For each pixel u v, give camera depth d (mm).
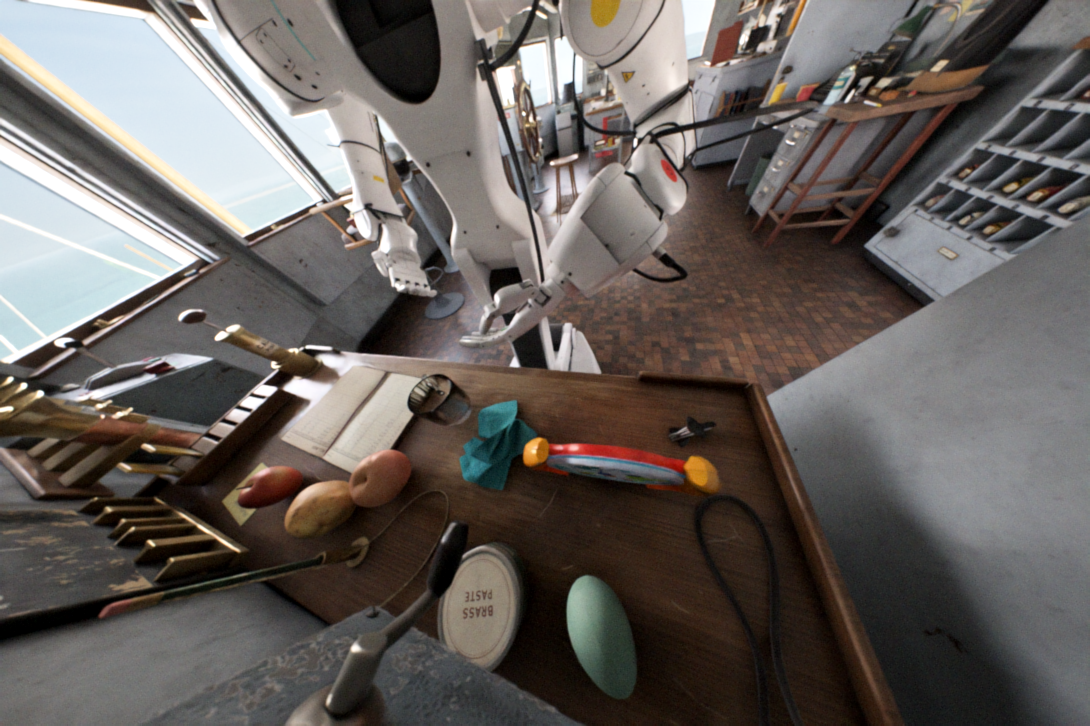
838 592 187
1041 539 163
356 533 314
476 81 248
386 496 297
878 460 260
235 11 223
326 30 223
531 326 264
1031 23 1159
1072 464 155
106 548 273
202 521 348
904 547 233
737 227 2121
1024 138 979
